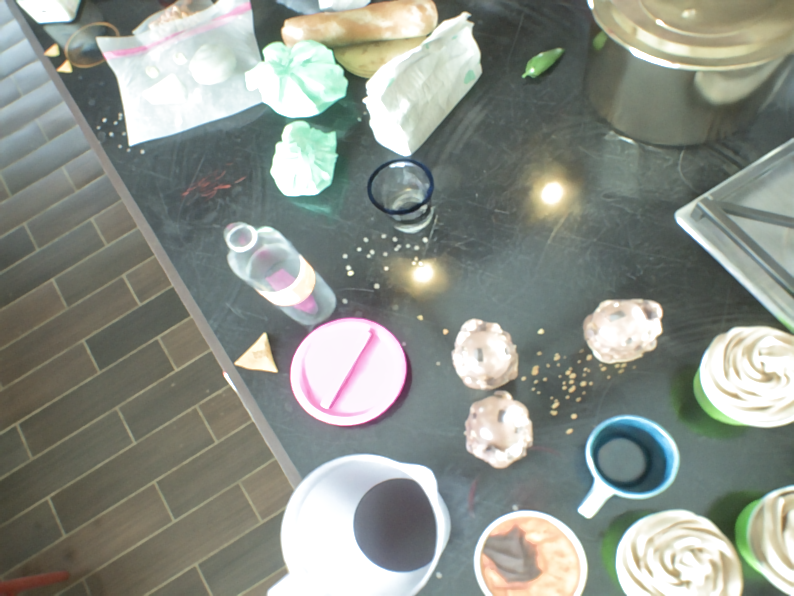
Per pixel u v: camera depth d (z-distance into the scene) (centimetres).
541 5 100.7
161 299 200.1
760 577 70.3
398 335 86.6
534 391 81.1
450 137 95.5
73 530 180.2
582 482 76.6
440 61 88.2
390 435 82.3
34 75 241.4
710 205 80.3
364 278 90.2
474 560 75.7
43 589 176.0
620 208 87.3
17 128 234.0
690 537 62.3
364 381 82.5
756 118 88.3
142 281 203.5
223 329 91.2
